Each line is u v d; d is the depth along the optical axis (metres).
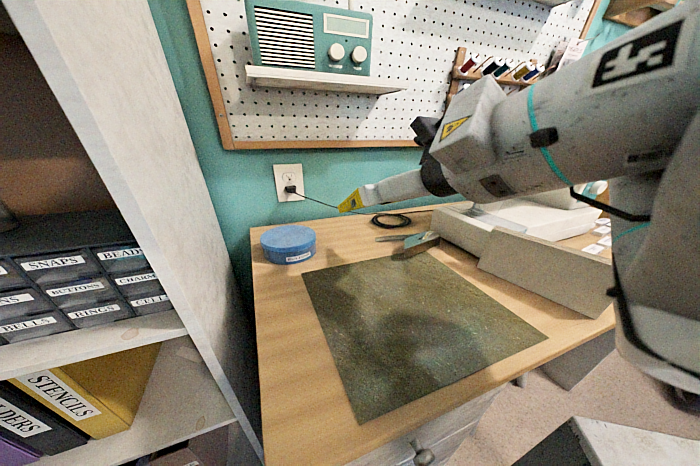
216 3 0.390
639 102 0.117
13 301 0.259
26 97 0.370
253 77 0.381
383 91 0.513
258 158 0.556
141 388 0.492
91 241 0.268
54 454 0.403
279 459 0.193
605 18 0.707
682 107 0.109
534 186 0.180
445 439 0.374
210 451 0.540
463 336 0.307
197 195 0.434
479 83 0.196
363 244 0.543
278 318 0.332
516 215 0.525
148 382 0.518
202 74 0.446
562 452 0.249
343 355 0.279
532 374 0.932
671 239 0.093
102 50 0.208
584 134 0.137
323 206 0.685
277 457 0.194
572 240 0.579
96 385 0.383
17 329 0.275
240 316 0.625
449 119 0.197
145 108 0.277
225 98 0.458
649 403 0.840
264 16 0.360
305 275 0.426
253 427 0.509
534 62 0.661
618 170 0.146
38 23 0.148
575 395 0.861
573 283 0.344
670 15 0.113
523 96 0.164
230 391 0.405
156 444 0.419
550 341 0.303
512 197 0.206
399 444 0.284
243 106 0.475
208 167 0.528
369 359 0.275
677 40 0.106
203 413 0.464
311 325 0.322
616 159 0.138
